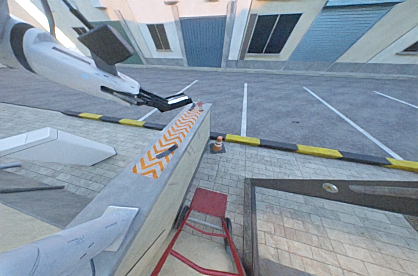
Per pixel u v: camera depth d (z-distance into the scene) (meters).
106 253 0.237
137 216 0.288
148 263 0.482
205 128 0.959
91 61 0.138
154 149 0.472
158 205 0.403
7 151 0.697
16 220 0.553
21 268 0.122
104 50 0.113
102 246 0.213
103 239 0.210
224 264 0.577
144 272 0.439
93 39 0.104
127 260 0.298
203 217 0.872
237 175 1.151
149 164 0.413
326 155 1.276
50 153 0.868
